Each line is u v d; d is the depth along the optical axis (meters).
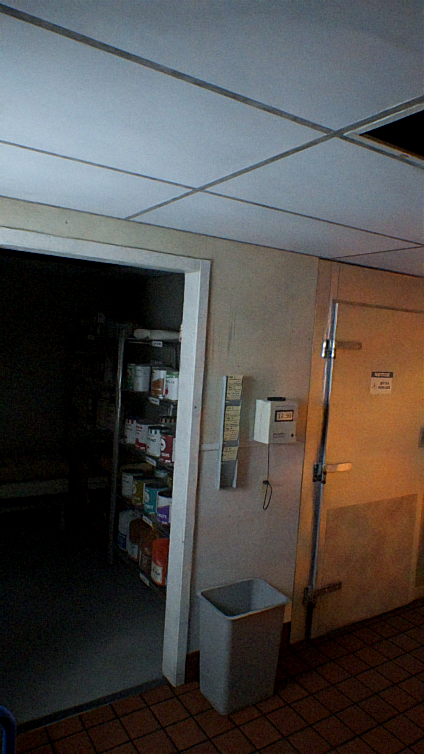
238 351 2.599
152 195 1.779
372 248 2.476
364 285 3.045
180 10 0.749
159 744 2.210
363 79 0.916
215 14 0.753
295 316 2.780
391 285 3.174
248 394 2.660
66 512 4.928
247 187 1.616
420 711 2.515
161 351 4.216
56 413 4.845
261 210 1.890
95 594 3.431
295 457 2.880
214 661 2.425
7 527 4.471
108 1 0.741
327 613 3.102
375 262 2.865
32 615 3.134
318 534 3.003
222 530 2.654
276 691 2.594
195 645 2.633
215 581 2.662
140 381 3.533
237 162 1.391
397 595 3.461
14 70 0.958
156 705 2.442
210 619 2.445
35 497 4.437
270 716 2.417
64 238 2.069
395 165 1.340
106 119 1.152
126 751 2.162
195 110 1.085
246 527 2.739
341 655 2.930
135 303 4.668
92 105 1.085
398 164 1.332
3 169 1.578
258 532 2.787
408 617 3.393
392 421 3.259
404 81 0.916
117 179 1.617
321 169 1.404
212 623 2.430
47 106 1.101
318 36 0.791
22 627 3.003
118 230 2.199
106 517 4.033
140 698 2.481
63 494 4.552
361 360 3.050
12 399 4.619
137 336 3.655
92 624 3.079
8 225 1.963
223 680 2.377
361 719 2.435
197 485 2.544
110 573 3.743
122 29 0.811
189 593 2.567
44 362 4.739
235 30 0.790
